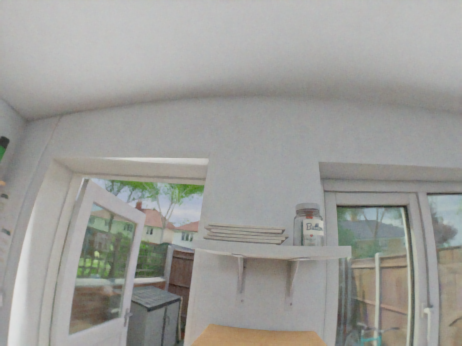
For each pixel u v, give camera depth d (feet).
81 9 1.626
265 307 1.691
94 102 3.159
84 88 2.832
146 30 1.972
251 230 1.321
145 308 7.167
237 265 1.905
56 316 2.570
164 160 2.636
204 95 2.926
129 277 5.397
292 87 2.602
